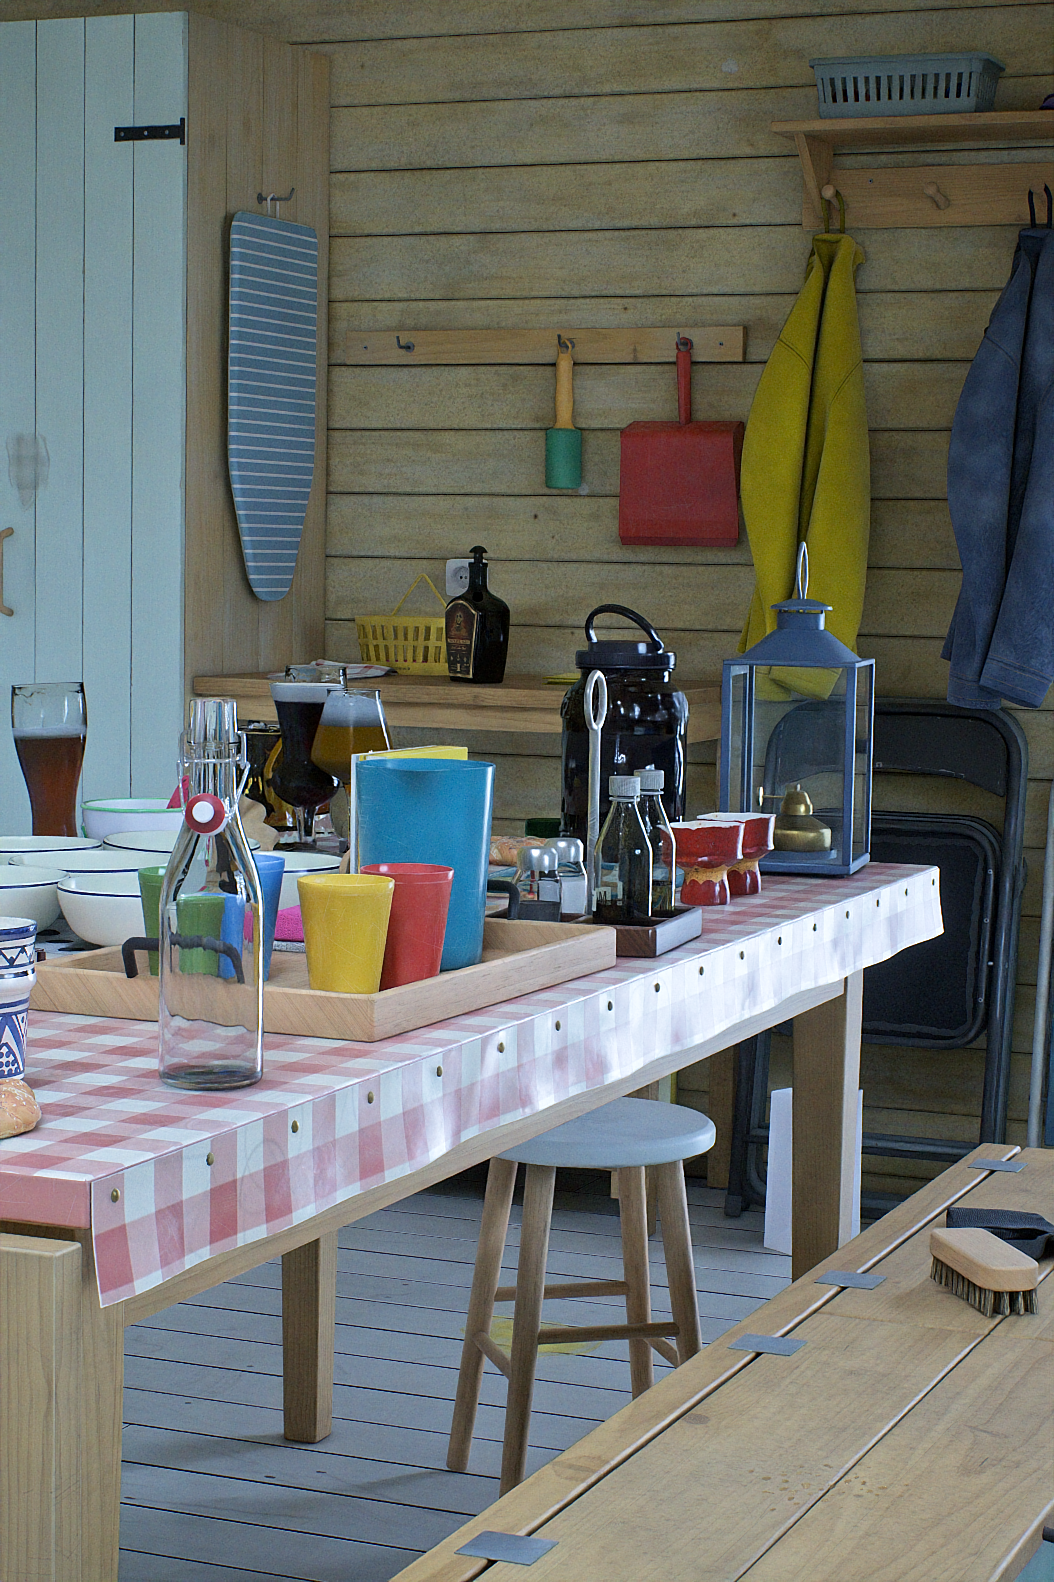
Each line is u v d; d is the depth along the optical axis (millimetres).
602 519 5235
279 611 5291
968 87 4790
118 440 4985
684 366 5104
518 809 5339
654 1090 4782
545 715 4791
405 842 2496
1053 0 4865
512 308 5272
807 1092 3388
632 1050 2534
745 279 5101
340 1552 3292
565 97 5208
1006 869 4842
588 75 5185
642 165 5158
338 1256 4642
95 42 4947
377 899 2283
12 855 2894
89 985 2288
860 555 4876
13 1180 1737
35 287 5027
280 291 5150
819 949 3030
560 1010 2384
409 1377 3980
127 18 4920
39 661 5077
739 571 5144
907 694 5044
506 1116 2284
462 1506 3454
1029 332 4796
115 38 4932
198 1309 4311
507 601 5317
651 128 5147
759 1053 5025
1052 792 4927
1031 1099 4900
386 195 5351
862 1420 2289
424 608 5381
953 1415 2307
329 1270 3682
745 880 3142
